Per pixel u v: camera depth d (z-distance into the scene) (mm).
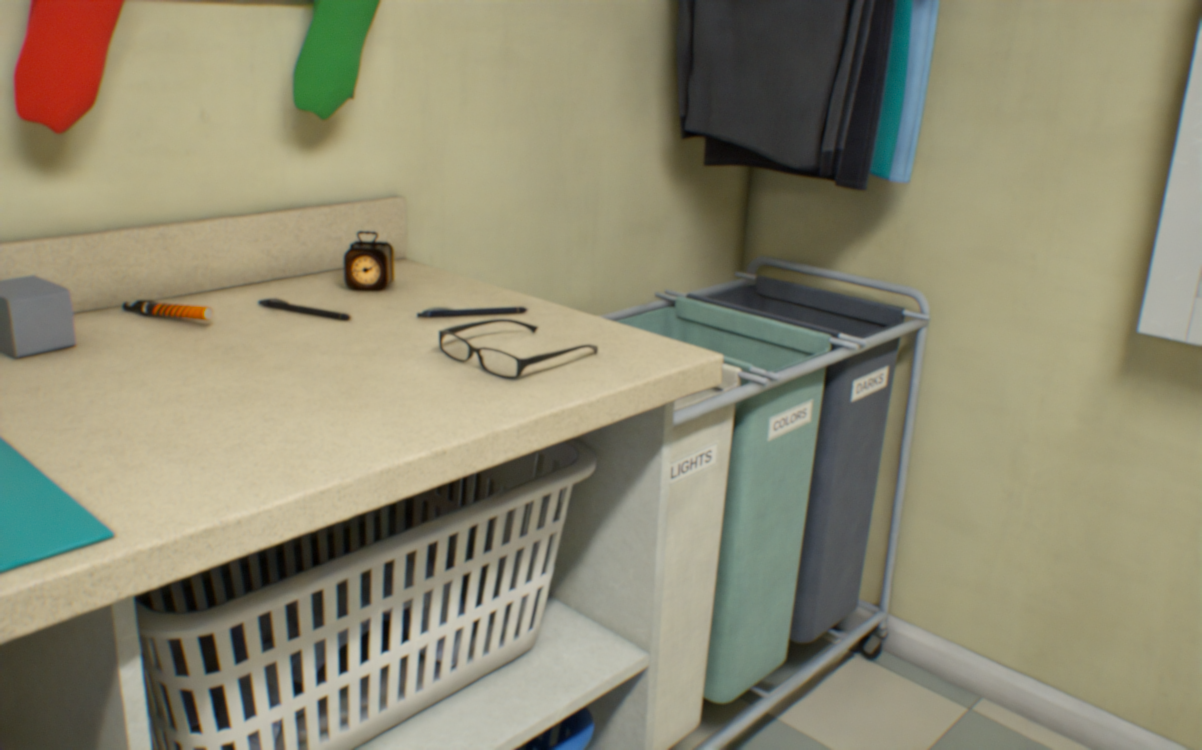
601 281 2004
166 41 1308
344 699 1257
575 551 1440
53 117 1156
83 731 932
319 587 1008
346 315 1298
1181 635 1829
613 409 1104
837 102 1647
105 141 1284
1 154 1204
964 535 2084
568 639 1398
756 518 1752
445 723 1225
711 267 2249
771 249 2271
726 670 1827
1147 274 1751
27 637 1002
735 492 1712
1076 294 1839
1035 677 2038
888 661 2223
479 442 973
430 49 1595
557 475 1248
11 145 1210
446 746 1188
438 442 951
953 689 2137
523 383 1108
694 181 2136
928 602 2172
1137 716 1912
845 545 2042
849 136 1758
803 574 1991
